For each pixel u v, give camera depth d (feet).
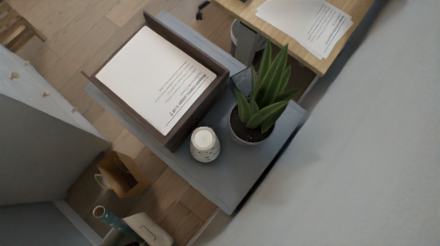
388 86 1.005
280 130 2.421
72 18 5.445
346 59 2.819
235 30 4.697
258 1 2.671
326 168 1.043
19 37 4.753
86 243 3.798
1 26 4.290
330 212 0.736
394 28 1.605
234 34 4.776
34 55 5.185
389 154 0.653
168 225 4.303
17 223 3.019
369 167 0.708
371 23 2.887
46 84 4.425
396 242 0.427
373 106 1.017
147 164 4.586
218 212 3.992
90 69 5.094
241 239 1.466
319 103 2.486
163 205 4.394
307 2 2.671
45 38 5.231
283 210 1.168
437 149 0.495
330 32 2.569
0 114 2.182
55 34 5.330
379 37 1.873
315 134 1.698
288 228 0.948
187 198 4.433
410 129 0.638
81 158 4.011
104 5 5.539
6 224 2.872
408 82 0.846
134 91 2.175
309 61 2.479
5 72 2.796
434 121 0.566
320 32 2.566
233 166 2.327
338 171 0.902
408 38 1.182
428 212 0.411
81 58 5.164
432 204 0.415
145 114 2.120
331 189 0.849
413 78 0.830
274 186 1.727
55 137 3.091
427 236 0.382
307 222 0.834
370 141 0.821
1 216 2.923
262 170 2.318
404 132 0.656
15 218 3.068
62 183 3.970
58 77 5.043
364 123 0.985
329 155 1.125
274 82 1.406
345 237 0.576
